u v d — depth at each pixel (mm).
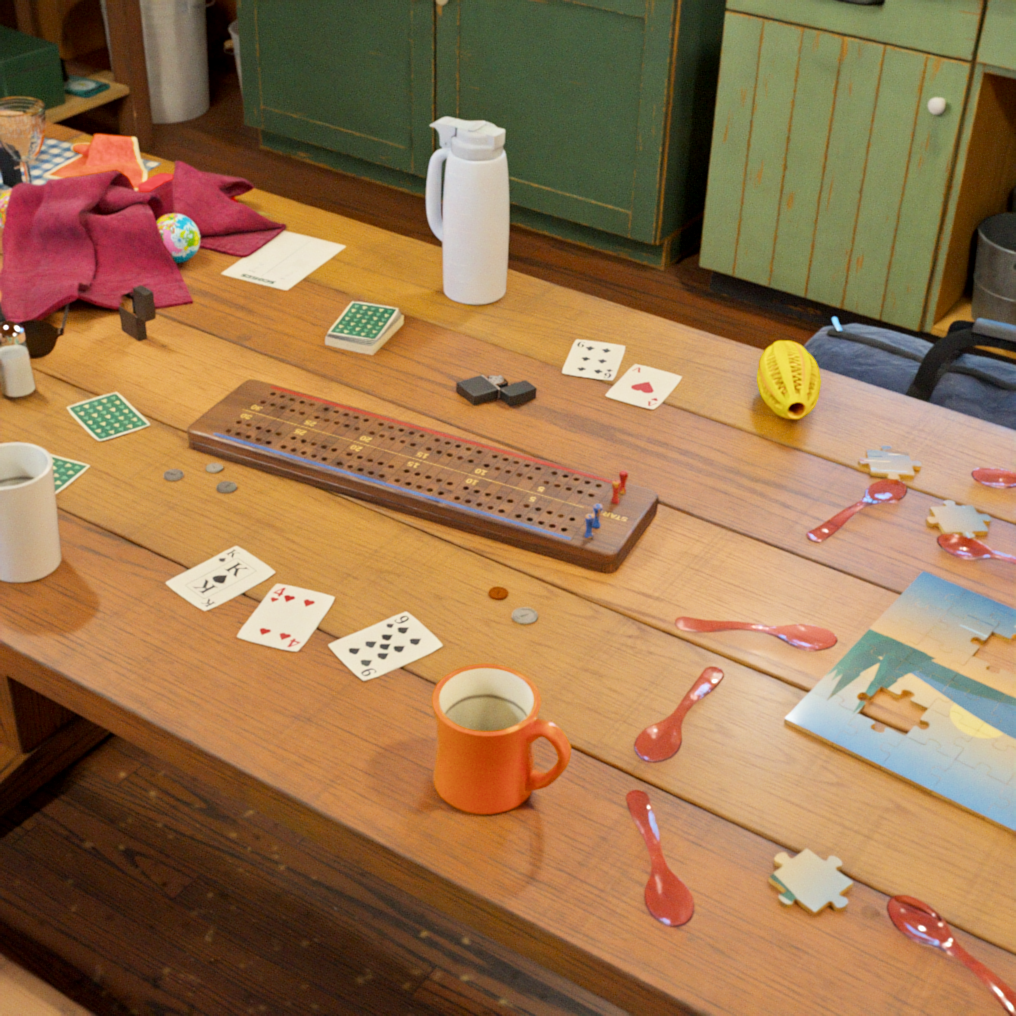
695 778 1320
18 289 1980
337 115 4103
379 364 1877
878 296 3425
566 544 1550
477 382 1823
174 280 2032
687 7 3469
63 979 2061
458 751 1247
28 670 1435
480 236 1949
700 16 3537
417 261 2106
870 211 3343
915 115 3190
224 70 4888
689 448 1743
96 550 1557
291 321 1959
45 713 2286
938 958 1172
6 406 1775
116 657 1425
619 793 1303
